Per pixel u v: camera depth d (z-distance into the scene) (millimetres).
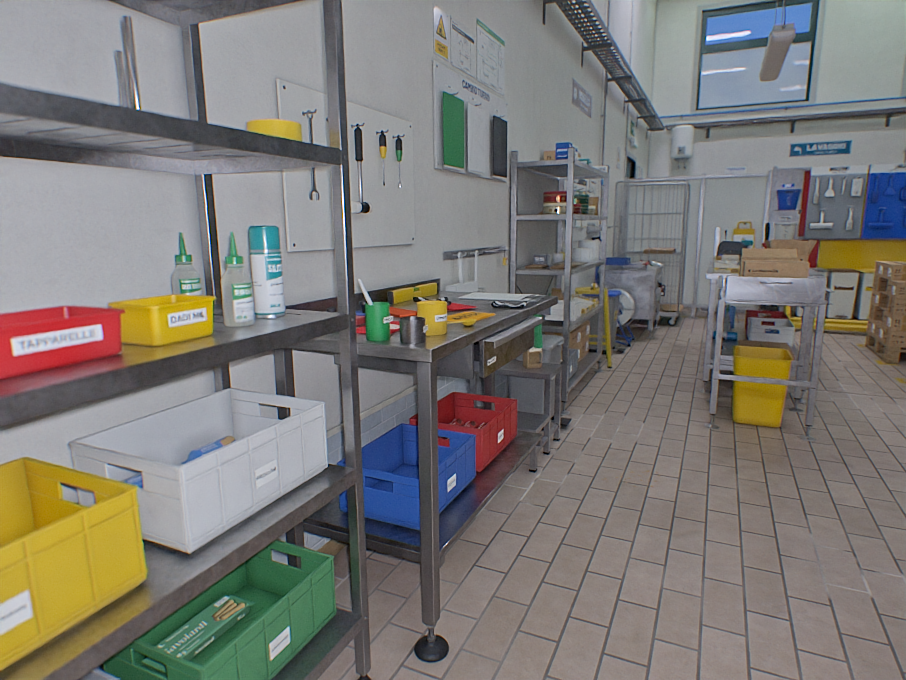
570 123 4772
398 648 1630
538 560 2052
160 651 1095
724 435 3247
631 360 5056
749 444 3112
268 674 1217
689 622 1726
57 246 1144
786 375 3276
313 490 1256
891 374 4518
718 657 1586
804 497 2506
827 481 2659
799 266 2946
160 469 995
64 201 1150
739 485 2626
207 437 1392
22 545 755
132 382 820
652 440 3181
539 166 3666
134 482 1155
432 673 1538
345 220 1257
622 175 7387
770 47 3941
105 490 928
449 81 2649
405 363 1792
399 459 2118
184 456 1334
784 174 7304
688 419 3518
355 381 1338
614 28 6195
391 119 2214
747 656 1588
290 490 1255
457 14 2701
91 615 856
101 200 1218
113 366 812
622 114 7053
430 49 2486
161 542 1032
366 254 2149
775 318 4789
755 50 8798
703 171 9325
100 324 851
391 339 1499
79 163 1158
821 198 7178
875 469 2783
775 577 1941
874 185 6930
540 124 4015
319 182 1848
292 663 1286
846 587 1885
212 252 1443
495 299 2309
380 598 1849
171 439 1298
